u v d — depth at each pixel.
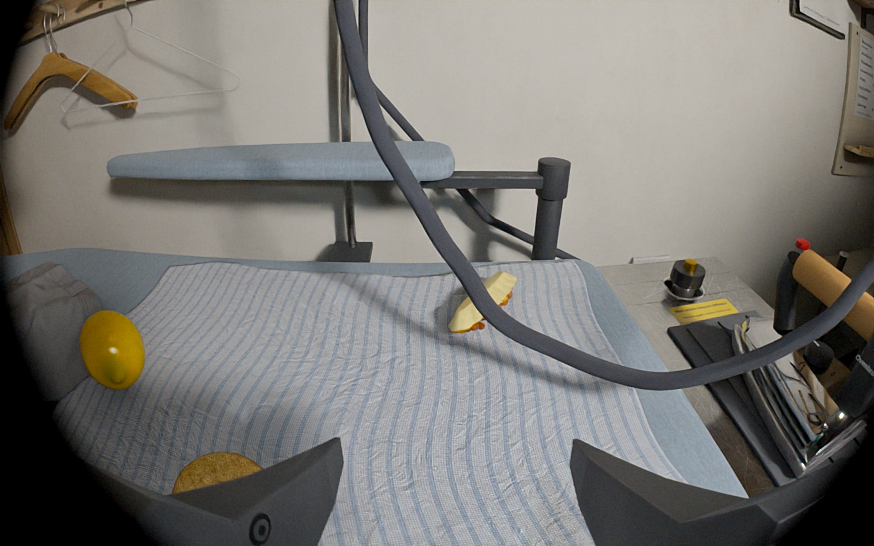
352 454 0.216
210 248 0.634
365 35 0.510
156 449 0.178
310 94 0.568
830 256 0.778
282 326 0.329
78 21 0.452
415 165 0.447
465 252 0.682
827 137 0.687
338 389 0.269
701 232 0.724
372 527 0.167
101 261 0.375
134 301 0.321
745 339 0.347
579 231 0.690
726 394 0.308
